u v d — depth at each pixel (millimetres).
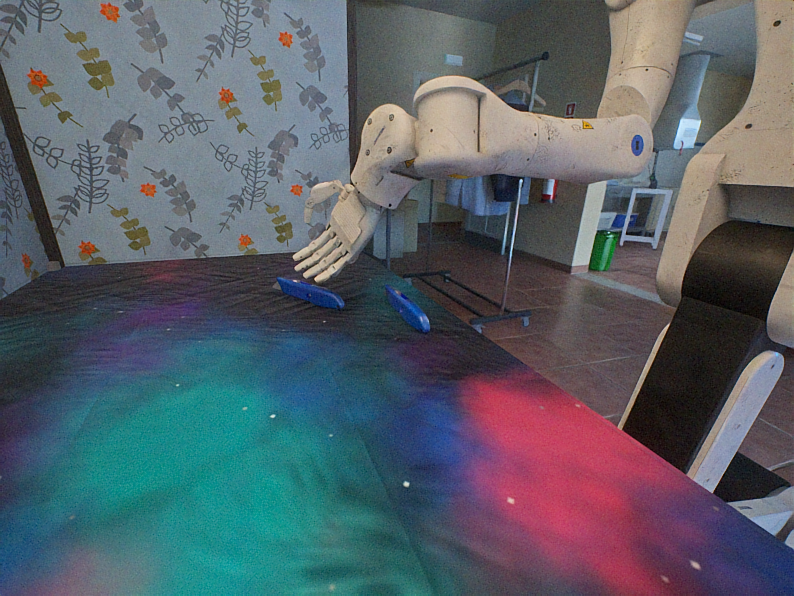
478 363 476
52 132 760
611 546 248
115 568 226
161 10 762
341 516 264
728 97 6641
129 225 868
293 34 867
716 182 504
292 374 439
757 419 1670
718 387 515
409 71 4309
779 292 450
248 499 275
